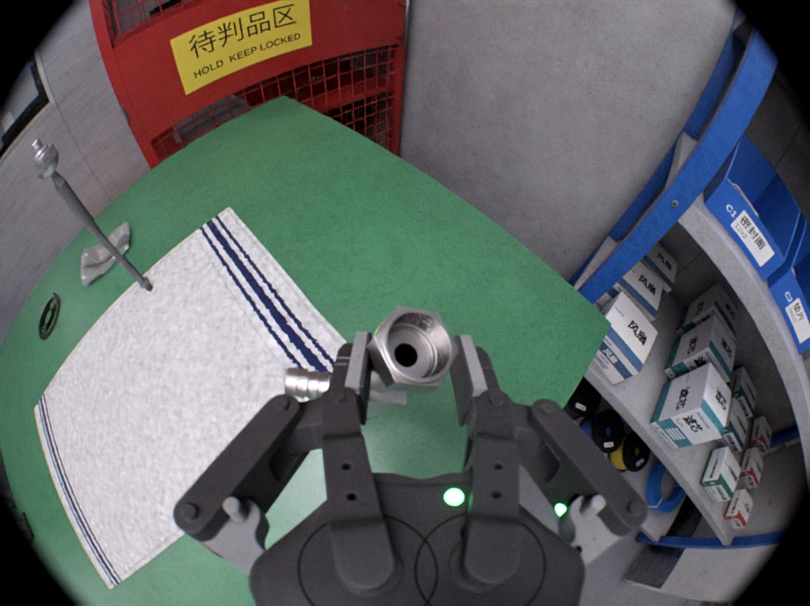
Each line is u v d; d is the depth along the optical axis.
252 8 0.402
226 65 0.487
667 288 0.571
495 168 0.971
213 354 0.322
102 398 0.268
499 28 0.582
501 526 0.053
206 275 0.371
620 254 0.361
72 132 0.480
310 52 0.616
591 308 0.390
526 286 0.399
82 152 0.577
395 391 0.160
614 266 0.381
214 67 0.468
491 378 0.116
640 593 0.584
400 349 0.142
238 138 0.538
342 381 0.112
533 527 0.058
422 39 0.778
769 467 0.343
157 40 0.303
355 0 0.544
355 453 0.073
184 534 0.215
